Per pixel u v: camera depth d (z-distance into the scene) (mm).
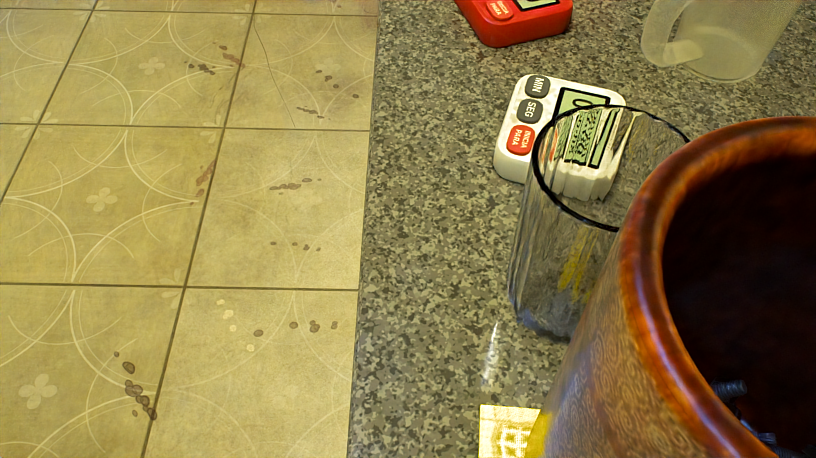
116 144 1613
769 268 205
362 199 1526
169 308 1352
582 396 169
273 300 1367
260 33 1868
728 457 117
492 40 440
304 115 1681
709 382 264
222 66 1785
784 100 420
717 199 174
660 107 415
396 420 296
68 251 1429
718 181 166
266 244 1450
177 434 1202
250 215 1496
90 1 1942
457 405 300
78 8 1922
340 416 1225
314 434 1205
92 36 1852
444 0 476
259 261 1424
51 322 1330
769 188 177
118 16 1905
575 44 450
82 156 1589
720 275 211
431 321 325
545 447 214
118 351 1295
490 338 320
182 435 1201
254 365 1282
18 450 1180
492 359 313
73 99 1704
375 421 295
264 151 1609
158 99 1708
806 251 194
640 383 133
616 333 142
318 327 1330
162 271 1403
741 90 425
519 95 390
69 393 1243
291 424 1215
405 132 399
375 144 393
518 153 361
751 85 428
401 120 405
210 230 1470
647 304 134
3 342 1303
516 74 431
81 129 1641
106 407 1229
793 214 185
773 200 181
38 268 1403
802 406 233
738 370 249
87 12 1911
